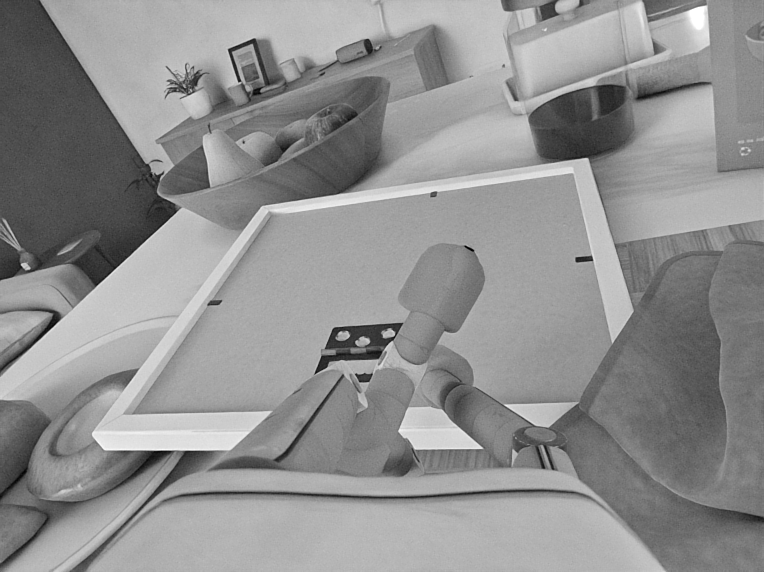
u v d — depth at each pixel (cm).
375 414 14.7
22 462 35.4
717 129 34.2
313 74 262.0
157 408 29.6
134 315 53.3
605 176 41.0
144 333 46.4
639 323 25.4
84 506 30.6
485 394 17.9
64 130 301.0
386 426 15.3
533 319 28.2
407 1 250.5
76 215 300.8
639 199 36.8
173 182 65.2
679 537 17.8
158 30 290.8
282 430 7.7
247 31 278.7
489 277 32.2
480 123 60.7
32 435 36.3
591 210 34.6
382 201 44.4
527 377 25.1
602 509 5.1
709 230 31.3
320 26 267.8
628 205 36.7
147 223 345.3
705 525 18.1
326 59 277.4
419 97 79.5
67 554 28.0
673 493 19.7
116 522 28.0
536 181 40.7
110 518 29.0
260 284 38.1
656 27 65.4
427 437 23.7
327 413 9.8
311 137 59.6
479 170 50.5
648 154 41.2
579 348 25.7
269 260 40.7
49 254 263.0
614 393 21.2
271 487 5.1
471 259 16.8
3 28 276.6
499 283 31.5
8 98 274.5
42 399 43.5
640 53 54.7
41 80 292.3
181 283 55.4
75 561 27.0
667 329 25.9
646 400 21.0
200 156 71.4
